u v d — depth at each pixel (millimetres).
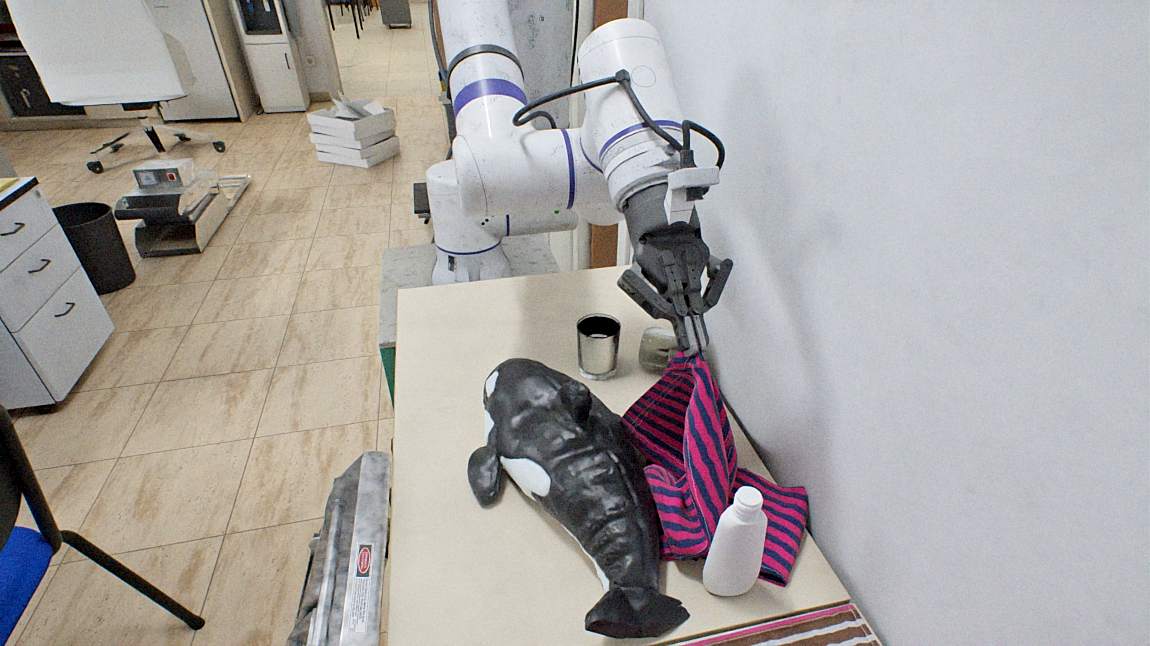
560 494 638
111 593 1423
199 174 3009
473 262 1414
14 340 1752
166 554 1508
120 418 1912
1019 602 430
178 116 4507
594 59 655
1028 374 399
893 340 518
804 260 633
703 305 620
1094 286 352
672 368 630
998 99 396
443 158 3990
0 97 4234
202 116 4541
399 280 1520
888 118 492
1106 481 360
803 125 605
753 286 748
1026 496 413
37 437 1843
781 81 633
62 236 1994
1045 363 387
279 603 1401
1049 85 363
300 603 945
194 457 1776
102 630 1351
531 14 1087
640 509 620
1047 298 380
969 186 425
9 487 935
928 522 506
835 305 591
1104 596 370
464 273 1422
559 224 1420
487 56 774
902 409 518
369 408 1955
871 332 544
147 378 2077
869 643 572
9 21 4432
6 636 912
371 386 2047
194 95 4456
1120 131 329
